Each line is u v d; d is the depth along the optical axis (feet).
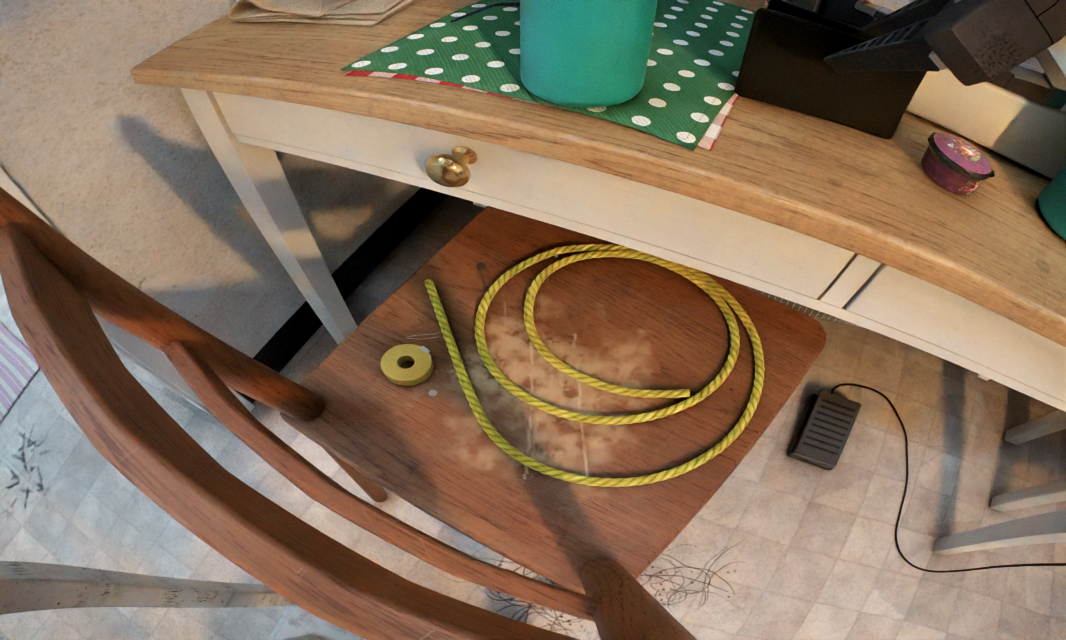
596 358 1.827
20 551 2.564
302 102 1.255
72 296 0.715
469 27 1.323
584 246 2.059
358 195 3.285
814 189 0.957
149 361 2.314
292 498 2.946
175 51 1.420
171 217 2.120
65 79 1.287
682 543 2.777
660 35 1.302
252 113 1.571
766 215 0.996
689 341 1.856
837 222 0.925
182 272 2.333
